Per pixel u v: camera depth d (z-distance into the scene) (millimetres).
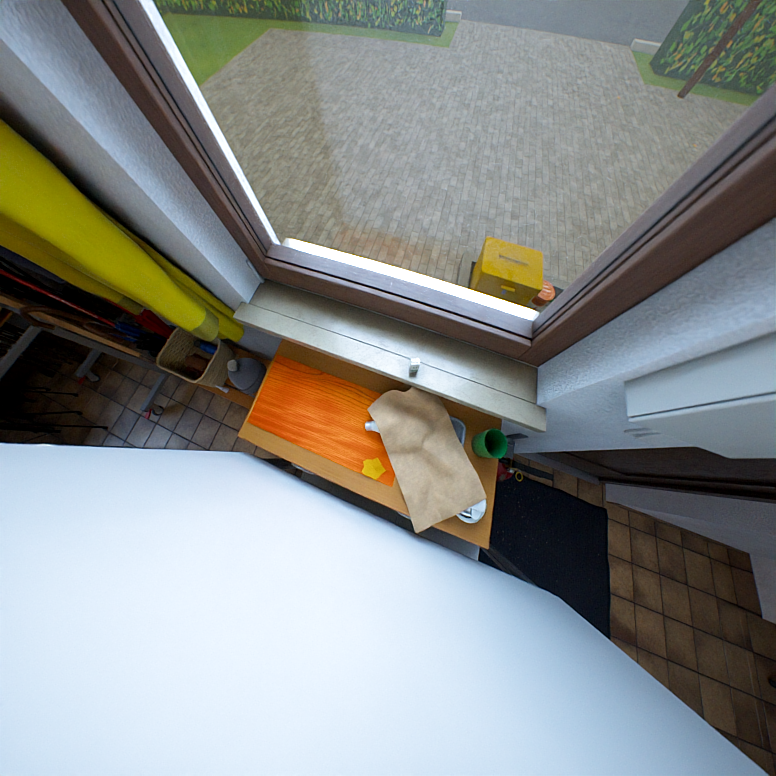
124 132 287
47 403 1495
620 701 244
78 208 315
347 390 629
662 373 256
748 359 186
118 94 272
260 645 155
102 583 146
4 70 221
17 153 257
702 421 225
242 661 140
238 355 1096
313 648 170
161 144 328
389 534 503
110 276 378
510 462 721
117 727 93
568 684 241
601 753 174
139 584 157
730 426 215
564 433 567
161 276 449
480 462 564
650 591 1099
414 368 482
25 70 213
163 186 344
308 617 196
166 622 142
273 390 632
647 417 262
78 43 233
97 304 1788
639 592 1100
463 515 521
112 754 86
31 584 126
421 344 530
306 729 121
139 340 924
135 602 144
